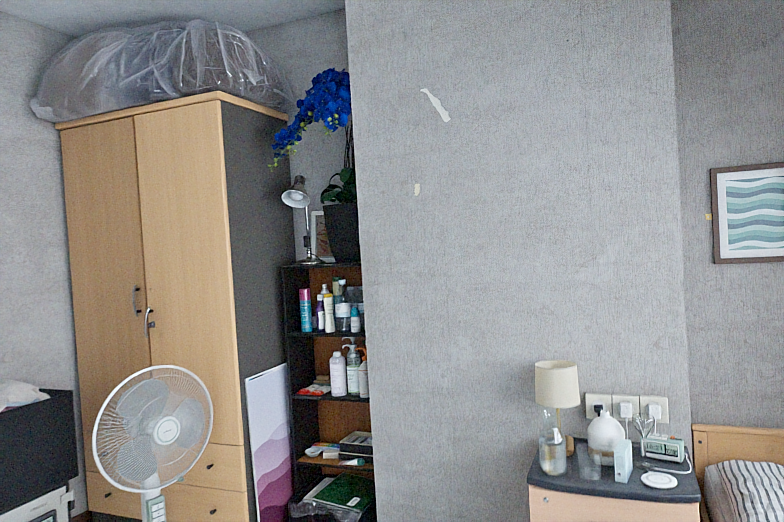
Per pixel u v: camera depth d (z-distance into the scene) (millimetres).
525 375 2019
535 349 2002
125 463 1980
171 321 2380
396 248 2187
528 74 1968
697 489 1507
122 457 1969
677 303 1822
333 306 2518
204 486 2353
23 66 2476
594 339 1924
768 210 1984
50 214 2560
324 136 2649
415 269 2161
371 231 2224
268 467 2394
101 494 2586
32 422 2018
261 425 2373
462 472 2126
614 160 1875
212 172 2263
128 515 2527
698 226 2076
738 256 2025
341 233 2393
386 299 2213
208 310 2303
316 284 2679
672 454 1685
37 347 2475
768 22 1965
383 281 2214
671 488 1521
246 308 2344
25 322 2430
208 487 2351
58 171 2606
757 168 1983
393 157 2174
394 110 2164
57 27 2598
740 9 1995
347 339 2629
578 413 1956
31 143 2493
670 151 1810
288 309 2513
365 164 2220
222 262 2265
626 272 1876
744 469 1700
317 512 2355
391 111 2169
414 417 2190
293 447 2512
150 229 2401
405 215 2166
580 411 1953
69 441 2147
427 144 2119
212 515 2344
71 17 2501
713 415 2085
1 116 2377
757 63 1983
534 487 1635
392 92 2163
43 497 2061
